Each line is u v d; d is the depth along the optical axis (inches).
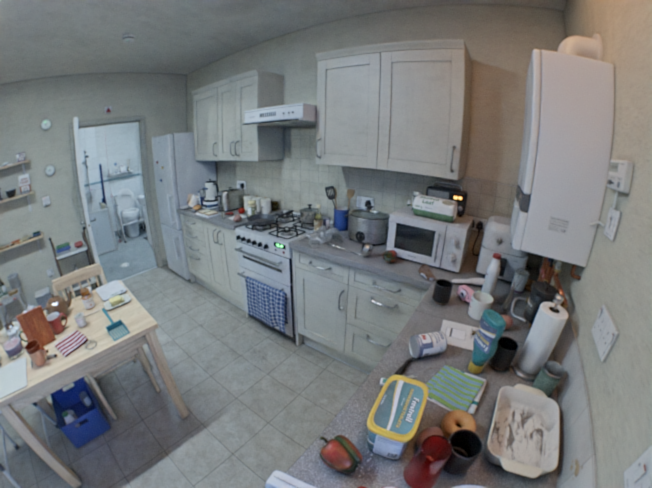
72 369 32.35
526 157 31.52
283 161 96.96
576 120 23.80
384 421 20.27
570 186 26.82
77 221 92.36
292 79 84.56
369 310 65.97
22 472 24.74
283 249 75.22
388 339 64.95
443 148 54.61
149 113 109.24
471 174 63.24
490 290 43.01
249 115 76.17
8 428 32.26
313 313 77.77
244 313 102.16
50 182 77.66
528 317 30.92
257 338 89.08
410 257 61.68
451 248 55.45
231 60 97.83
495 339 27.02
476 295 42.76
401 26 59.61
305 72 80.95
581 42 22.29
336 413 62.59
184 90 120.66
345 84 62.53
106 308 48.15
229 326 94.03
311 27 74.02
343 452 19.17
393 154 61.64
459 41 43.58
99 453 40.12
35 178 71.21
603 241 23.28
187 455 46.98
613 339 15.85
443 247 57.15
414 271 57.68
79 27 41.13
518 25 43.21
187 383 67.39
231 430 55.53
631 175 16.77
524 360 28.64
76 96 76.55
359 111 62.93
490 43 49.10
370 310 65.80
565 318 24.51
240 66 95.97
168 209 112.59
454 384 28.24
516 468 15.86
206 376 70.97
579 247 27.86
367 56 56.60
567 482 12.84
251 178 109.32
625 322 14.90
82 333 40.20
